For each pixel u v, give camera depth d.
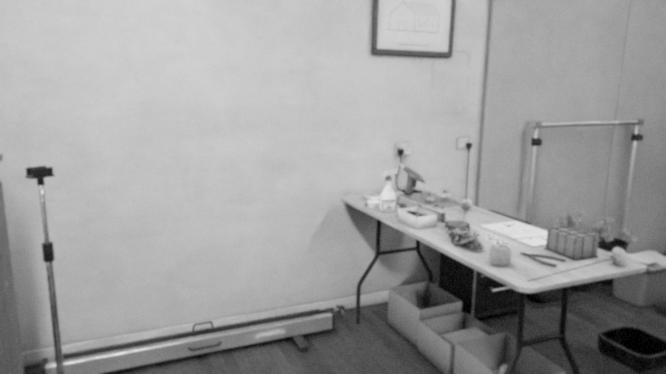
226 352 2.672
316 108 2.880
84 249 2.543
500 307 3.121
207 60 2.600
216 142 2.696
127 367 2.473
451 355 2.442
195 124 2.637
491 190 3.452
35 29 2.290
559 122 3.458
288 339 2.813
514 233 2.260
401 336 2.860
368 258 3.206
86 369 2.399
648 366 1.993
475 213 2.635
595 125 3.591
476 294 3.025
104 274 2.603
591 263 1.909
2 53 2.259
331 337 2.840
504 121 3.383
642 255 3.433
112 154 2.510
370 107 3.011
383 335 2.869
